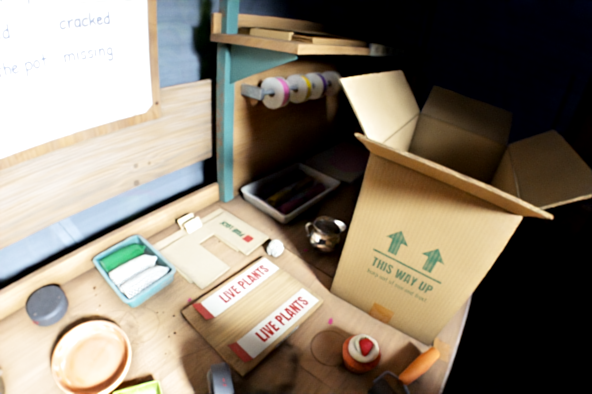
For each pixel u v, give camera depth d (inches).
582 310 66.09
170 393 16.80
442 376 19.40
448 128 27.85
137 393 16.01
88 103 19.82
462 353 56.35
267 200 35.77
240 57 25.72
